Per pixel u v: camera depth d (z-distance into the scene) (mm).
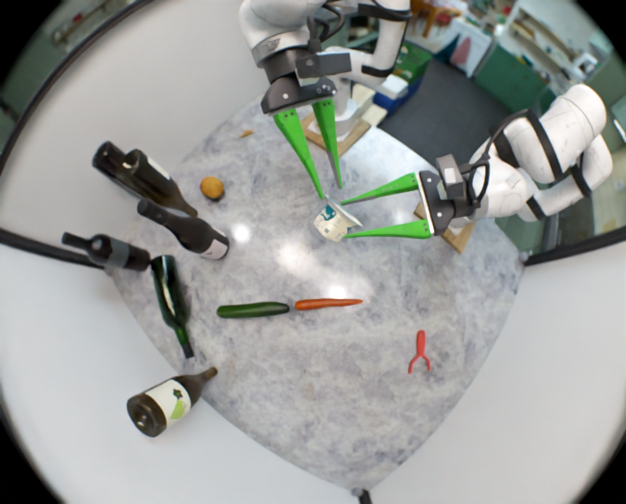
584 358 162
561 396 169
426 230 272
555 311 322
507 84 1536
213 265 540
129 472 118
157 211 282
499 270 541
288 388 477
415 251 551
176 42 277
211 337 500
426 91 1819
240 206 574
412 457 411
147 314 506
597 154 103
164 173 366
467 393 452
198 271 536
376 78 360
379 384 479
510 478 128
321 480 400
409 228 284
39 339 134
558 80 468
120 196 465
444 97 1814
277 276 536
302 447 437
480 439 286
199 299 520
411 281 535
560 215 533
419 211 559
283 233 558
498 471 168
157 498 109
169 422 220
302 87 202
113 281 522
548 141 136
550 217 544
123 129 344
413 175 294
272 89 188
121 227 530
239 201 577
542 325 346
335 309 520
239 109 658
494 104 1882
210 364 485
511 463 159
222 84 512
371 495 364
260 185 587
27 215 166
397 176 597
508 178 203
